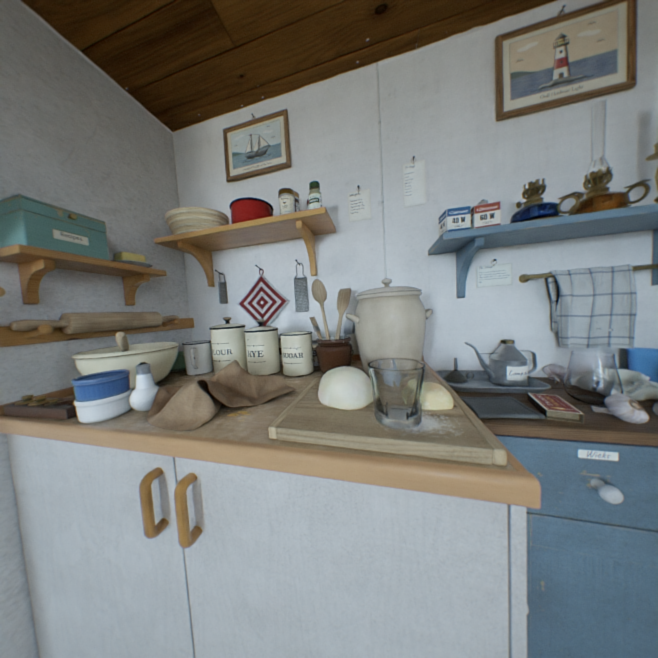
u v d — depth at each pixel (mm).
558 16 652
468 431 309
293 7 640
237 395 535
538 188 609
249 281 997
